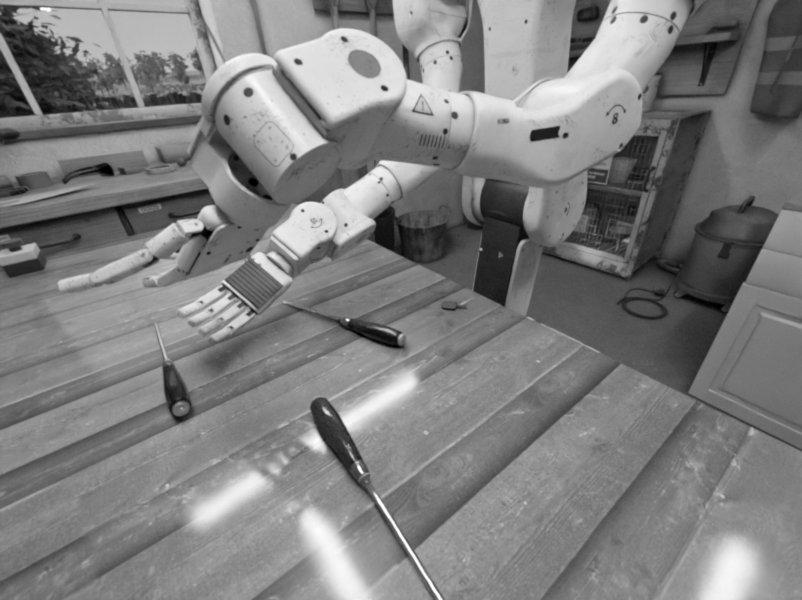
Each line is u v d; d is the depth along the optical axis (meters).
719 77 1.923
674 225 2.360
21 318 0.705
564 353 0.519
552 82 0.437
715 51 1.900
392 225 2.349
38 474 0.399
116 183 1.311
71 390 0.515
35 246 0.921
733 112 1.955
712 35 1.771
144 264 0.321
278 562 0.310
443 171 2.934
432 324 0.602
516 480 0.360
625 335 1.787
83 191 1.222
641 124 1.888
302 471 0.383
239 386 0.501
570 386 0.463
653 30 0.387
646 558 0.296
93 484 0.385
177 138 1.748
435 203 3.012
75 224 1.176
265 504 0.354
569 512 0.330
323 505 0.350
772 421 1.246
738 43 1.826
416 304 0.659
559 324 1.899
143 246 1.018
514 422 0.420
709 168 2.118
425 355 0.534
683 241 2.353
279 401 0.472
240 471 0.387
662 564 0.291
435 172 0.712
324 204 0.668
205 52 1.848
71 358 0.581
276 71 0.285
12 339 0.641
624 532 0.313
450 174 2.996
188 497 0.365
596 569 0.291
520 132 0.378
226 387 0.501
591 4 2.243
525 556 0.302
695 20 1.915
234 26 1.725
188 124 1.754
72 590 0.301
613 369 0.485
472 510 0.337
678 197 2.262
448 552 0.308
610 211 2.632
